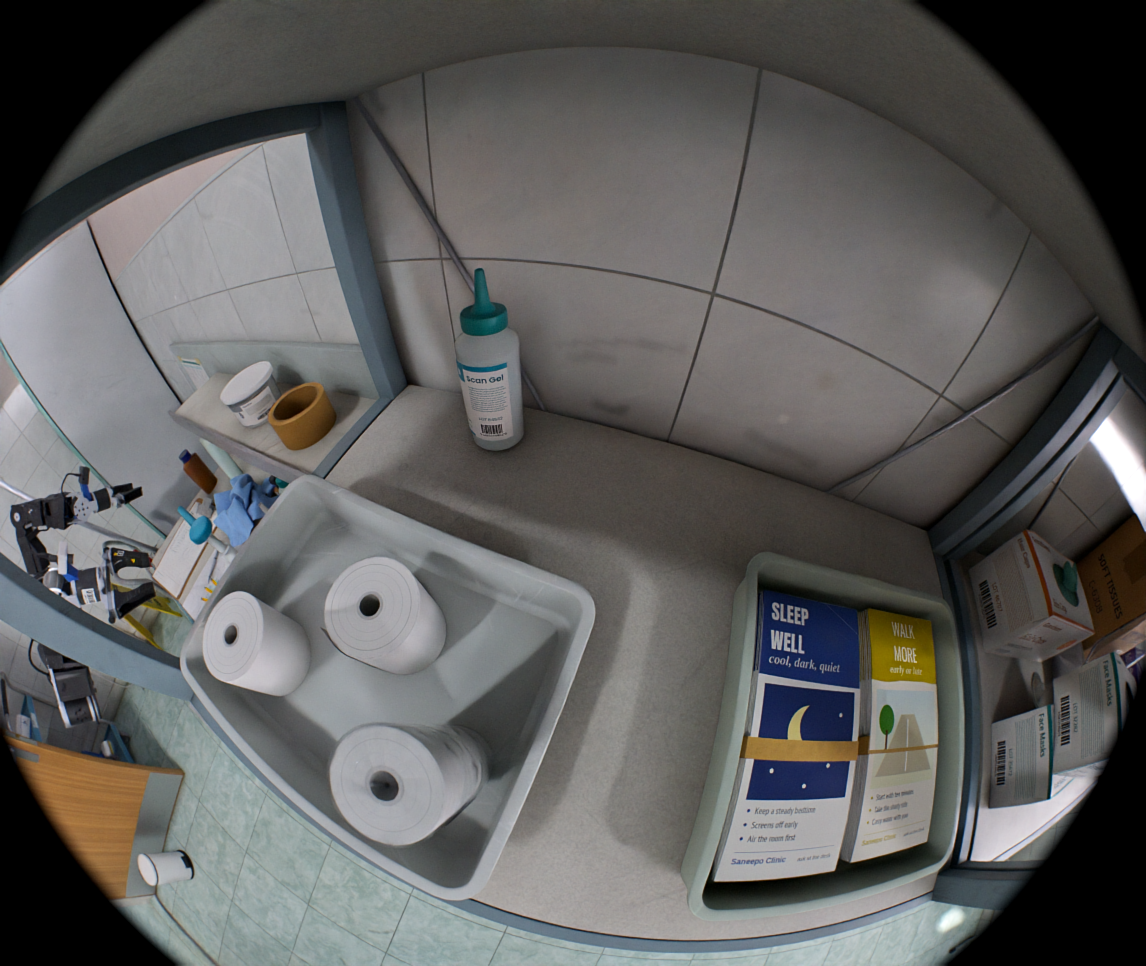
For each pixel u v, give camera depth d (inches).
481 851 4.99
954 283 4.79
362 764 3.51
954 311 5.36
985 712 5.53
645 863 5.31
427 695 7.81
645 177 6.97
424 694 7.82
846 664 7.31
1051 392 3.96
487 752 6.65
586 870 5.24
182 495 38.69
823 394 10.00
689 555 10.83
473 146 7.13
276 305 14.41
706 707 7.91
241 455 15.09
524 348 13.12
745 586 8.46
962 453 8.27
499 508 11.76
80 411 16.39
